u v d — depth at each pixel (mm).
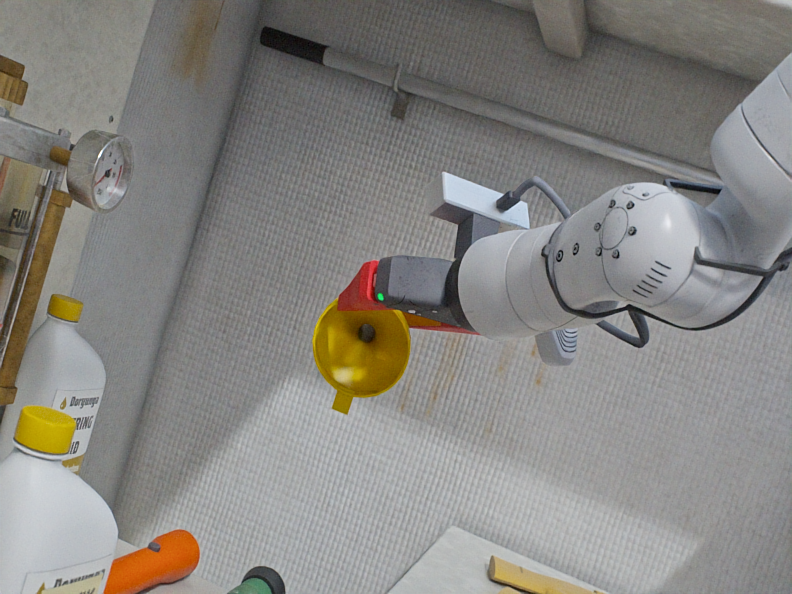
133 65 1146
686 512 1622
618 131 1656
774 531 1591
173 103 1608
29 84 982
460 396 1708
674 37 1536
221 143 1814
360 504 1745
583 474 1660
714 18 1384
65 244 1127
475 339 1704
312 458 1766
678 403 1627
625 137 1653
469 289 749
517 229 827
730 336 1611
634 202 609
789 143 556
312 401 1767
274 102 1792
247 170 1802
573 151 1672
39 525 608
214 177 1816
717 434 1613
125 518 1845
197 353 1818
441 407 1715
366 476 1743
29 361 1041
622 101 1655
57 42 1003
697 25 1440
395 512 1730
